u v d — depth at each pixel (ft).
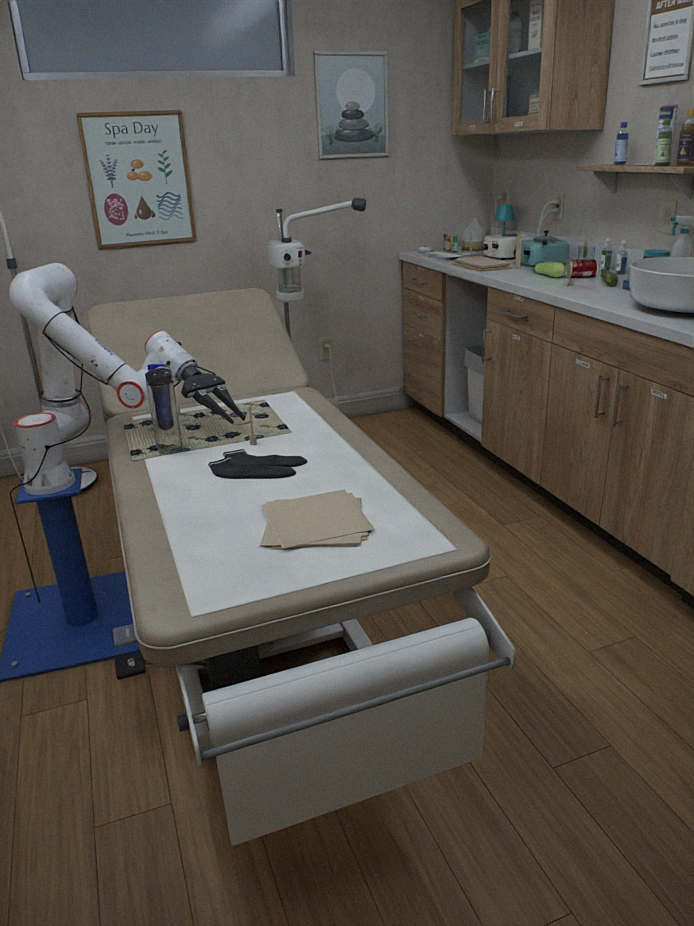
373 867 4.823
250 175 10.792
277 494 5.291
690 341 6.472
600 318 7.586
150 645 3.816
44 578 8.348
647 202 9.067
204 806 5.331
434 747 4.402
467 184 12.162
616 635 7.019
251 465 5.702
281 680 3.898
